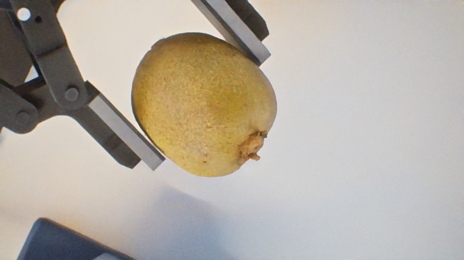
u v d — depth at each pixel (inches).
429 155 23.18
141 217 23.13
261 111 17.71
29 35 16.82
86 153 23.17
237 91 17.54
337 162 23.17
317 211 23.14
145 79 17.91
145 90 17.89
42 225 22.64
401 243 23.13
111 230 23.12
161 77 17.73
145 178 23.16
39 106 17.51
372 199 23.15
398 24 23.26
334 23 23.26
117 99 23.20
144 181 23.15
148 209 23.14
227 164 17.80
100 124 17.87
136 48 23.23
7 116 17.19
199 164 17.75
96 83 23.21
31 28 16.80
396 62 23.24
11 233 23.12
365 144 23.19
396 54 23.24
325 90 23.22
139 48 23.23
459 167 23.18
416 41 23.25
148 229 23.13
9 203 23.14
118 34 23.24
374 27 23.26
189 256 23.11
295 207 23.14
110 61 23.23
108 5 23.26
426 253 23.12
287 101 23.21
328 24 23.26
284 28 23.25
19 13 16.69
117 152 18.06
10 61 23.18
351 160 23.18
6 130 23.18
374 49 23.24
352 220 23.14
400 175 23.17
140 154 18.01
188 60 17.69
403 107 23.21
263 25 18.33
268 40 23.24
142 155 18.03
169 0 23.26
